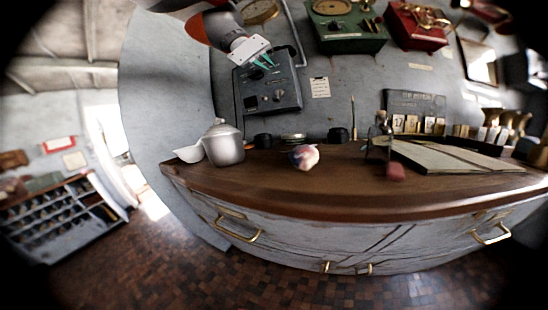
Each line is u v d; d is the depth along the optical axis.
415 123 0.244
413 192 0.061
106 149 0.669
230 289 0.237
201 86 0.443
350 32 0.135
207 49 0.368
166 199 0.324
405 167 0.107
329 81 0.336
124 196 0.755
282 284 0.289
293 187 0.116
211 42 0.143
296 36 0.248
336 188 0.101
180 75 0.316
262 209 0.104
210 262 0.423
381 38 0.108
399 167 0.095
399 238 0.075
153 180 0.288
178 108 0.367
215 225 0.185
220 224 0.277
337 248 0.129
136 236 0.439
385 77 0.236
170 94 0.312
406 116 0.259
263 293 0.228
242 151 0.223
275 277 0.343
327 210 0.076
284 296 0.206
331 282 0.255
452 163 0.059
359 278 0.227
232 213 0.181
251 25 0.257
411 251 0.072
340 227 0.102
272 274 0.366
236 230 0.246
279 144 0.401
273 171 0.165
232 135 0.192
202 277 0.286
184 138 0.420
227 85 0.492
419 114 0.226
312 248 0.157
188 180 0.160
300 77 0.366
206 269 0.357
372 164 0.140
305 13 0.161
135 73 0.144
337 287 0.212
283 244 0.184
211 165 0.231
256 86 0.339
